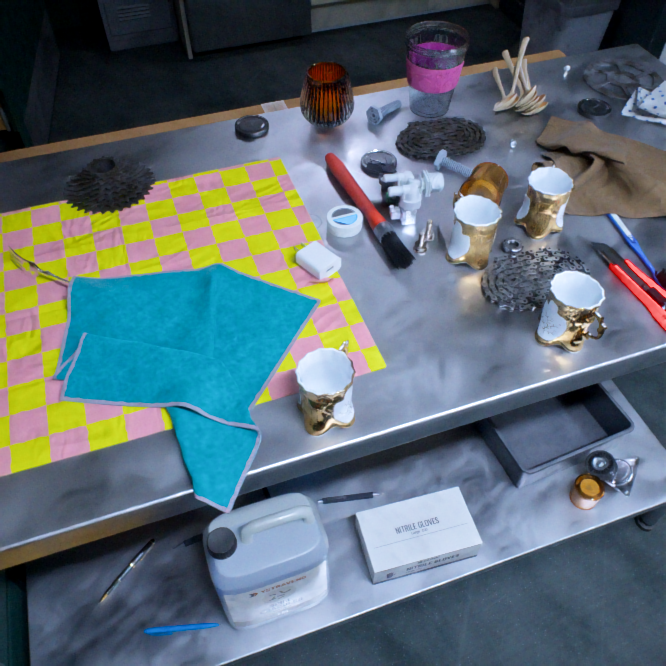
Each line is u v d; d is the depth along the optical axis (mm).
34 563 1286
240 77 2856
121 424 712
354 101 1133
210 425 705
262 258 879
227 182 986
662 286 839
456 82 1058
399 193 887
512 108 1119
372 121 1085
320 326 802
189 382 717
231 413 714
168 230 915
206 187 978
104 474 674
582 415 1504
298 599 1167
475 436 1470
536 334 788
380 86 1394
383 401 732
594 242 901
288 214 937
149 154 1033
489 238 827
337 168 975
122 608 1231
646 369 1834
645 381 1808
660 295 820
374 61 2946
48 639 1196
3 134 2343
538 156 1030
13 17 2290
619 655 1359
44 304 825
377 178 994
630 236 900
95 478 672
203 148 1044
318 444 697
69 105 2711
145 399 725
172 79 2845
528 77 1163
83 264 872
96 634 1201
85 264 872
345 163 1018
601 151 981
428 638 1380
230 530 1049
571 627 1394
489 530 1329
